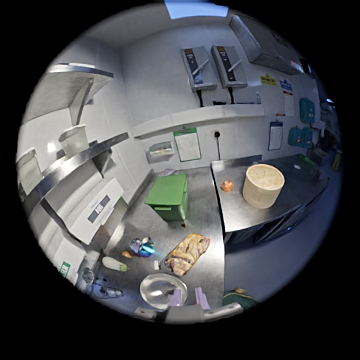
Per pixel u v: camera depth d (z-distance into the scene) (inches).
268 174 15.83
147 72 24.00
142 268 9.88
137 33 9.92
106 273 6.33
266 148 31.16
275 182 13.61
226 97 25.71
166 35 13.64
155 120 29.80
